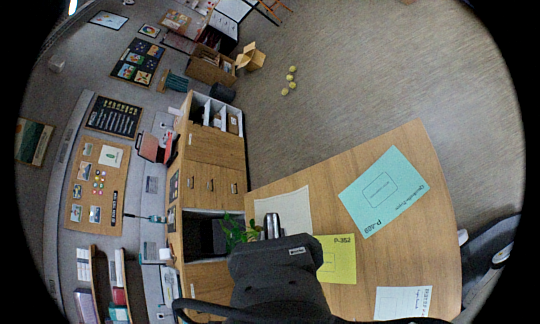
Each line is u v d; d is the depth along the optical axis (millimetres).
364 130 1295
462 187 690
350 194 436
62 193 1023
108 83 1716
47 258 641
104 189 1413
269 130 2144
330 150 1499
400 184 346
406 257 296
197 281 1276
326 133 1558
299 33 2092
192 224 2050
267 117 2222
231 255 201
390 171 369
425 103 941
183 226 1957
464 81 691
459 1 543
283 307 91
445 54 787
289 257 174
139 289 1289
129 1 2130
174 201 1589
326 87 1636
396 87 1120
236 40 3516
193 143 1784
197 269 1327
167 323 1281
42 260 589
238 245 212
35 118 826
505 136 453
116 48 1870
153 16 2585
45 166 907
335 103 1535
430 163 301
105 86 1676
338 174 476
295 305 93
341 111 1477
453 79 761
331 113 1552
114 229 1358
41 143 886
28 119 728
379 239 356
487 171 560
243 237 456
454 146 764
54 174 974
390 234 340
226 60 3183
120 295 1014
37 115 851
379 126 1205
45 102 946
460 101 730
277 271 130
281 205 605
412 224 307
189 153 1712
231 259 195
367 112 1293
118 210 1464
